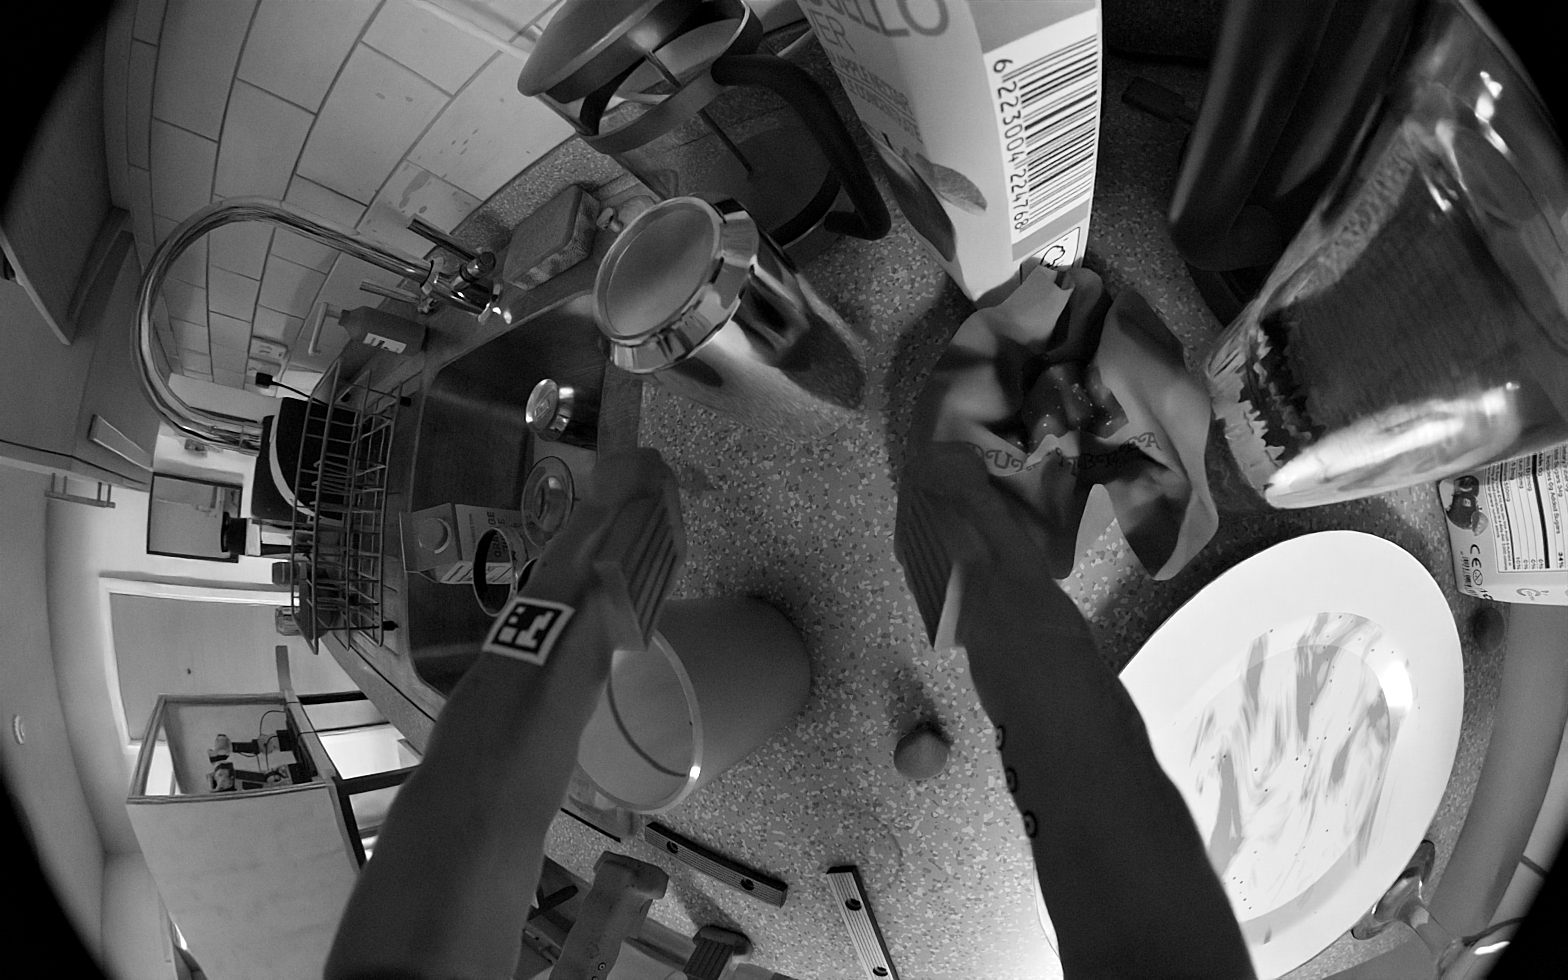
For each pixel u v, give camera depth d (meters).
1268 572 0.126
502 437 0.581
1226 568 0.149
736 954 0.204
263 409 0.879
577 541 0.092
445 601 0.493
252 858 0.420
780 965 0.206
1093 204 0.188
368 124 0.214
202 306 0.327
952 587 0.086
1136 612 0.166
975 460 0.101
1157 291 0.172
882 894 0.191
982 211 0.124
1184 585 0.157
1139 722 0.051
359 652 0.541
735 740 0.158
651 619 0.099
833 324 0.176
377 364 0.620
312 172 0.232
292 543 0.489
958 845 0.181
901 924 0.184
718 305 0.122
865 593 0.219
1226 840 0.120
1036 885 0.145
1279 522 0.138
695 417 0.275
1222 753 0.132
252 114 0.130
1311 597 0.116
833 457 0.234
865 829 0.202
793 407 0.180
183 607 1.013
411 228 0.270
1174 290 0.168
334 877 0.627
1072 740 0.051
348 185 0.271
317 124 0.185
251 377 0.631
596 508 0.103
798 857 0.214
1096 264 0.186
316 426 0.590
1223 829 0.122
